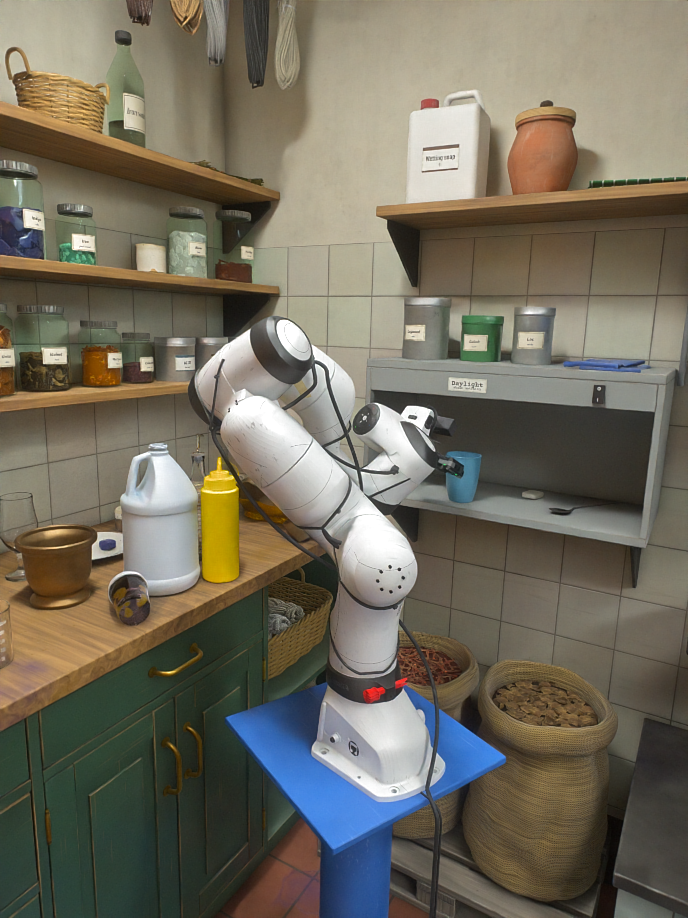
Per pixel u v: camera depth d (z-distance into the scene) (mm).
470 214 1486
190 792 1341
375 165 1778
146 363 1668
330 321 1932
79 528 1313
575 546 1662
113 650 1084
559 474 1640
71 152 1449
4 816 963
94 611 1221
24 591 1303
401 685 996
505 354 1676
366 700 959
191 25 1386
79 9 1541
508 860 1487
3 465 1517
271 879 1643
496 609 1804
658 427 1246
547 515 1443
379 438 1194
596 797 1432
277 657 1708
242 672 1451
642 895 1141
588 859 1461
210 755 1389
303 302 1970
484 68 1590
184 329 1974
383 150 1759
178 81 1833
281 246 1979
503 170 1605
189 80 1868
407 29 1672
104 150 1425
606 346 1547
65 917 1090
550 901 1497
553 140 1367
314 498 905
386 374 1530
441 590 1884
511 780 1457
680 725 1599
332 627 1002
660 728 1591
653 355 1498
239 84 1963
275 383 915
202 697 1338
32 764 994
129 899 1224
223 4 1434
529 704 1553
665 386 1228
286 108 1893
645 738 1550
